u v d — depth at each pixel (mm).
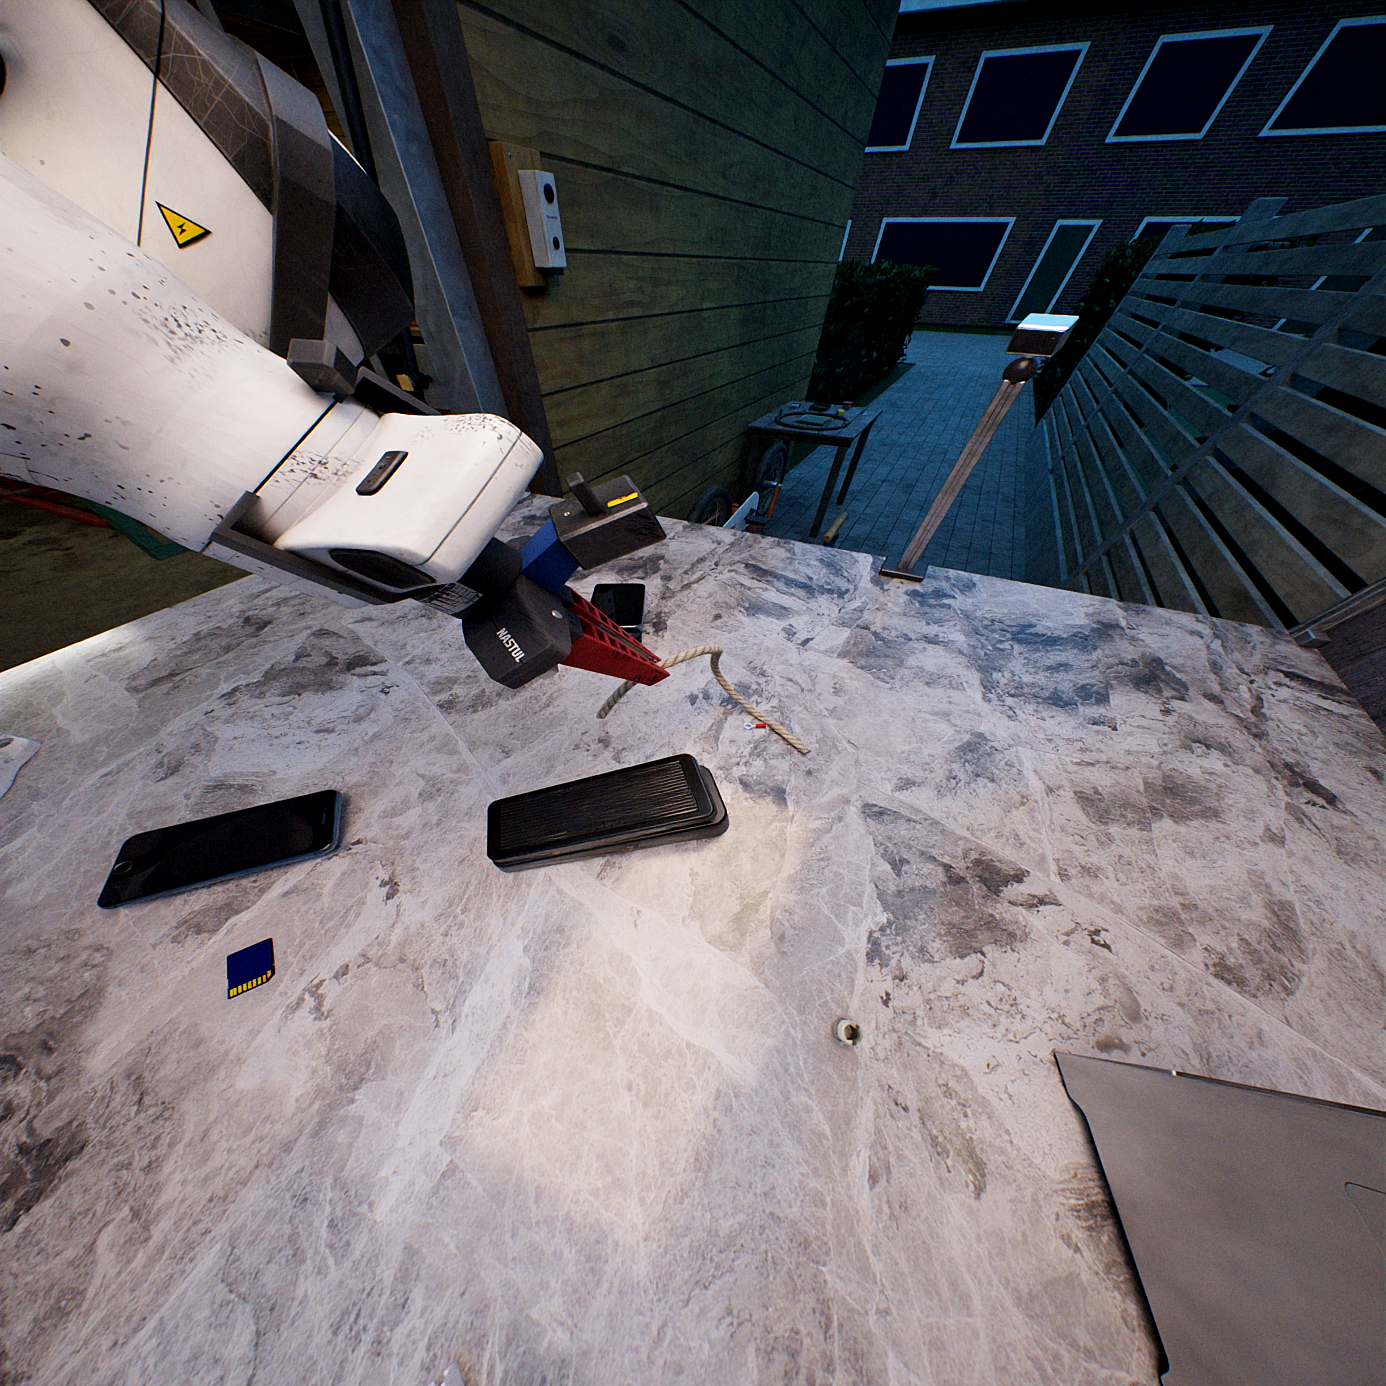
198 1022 263
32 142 127
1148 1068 254
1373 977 291
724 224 1372
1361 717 464
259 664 493
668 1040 261
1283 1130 160
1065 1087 249
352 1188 217
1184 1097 191
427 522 121
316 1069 249
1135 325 2546
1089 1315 195
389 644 523
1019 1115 240
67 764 393
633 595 579
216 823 337
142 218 136
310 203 146
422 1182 219
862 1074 252
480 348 932
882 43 1717
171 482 124
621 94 901
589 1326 190
